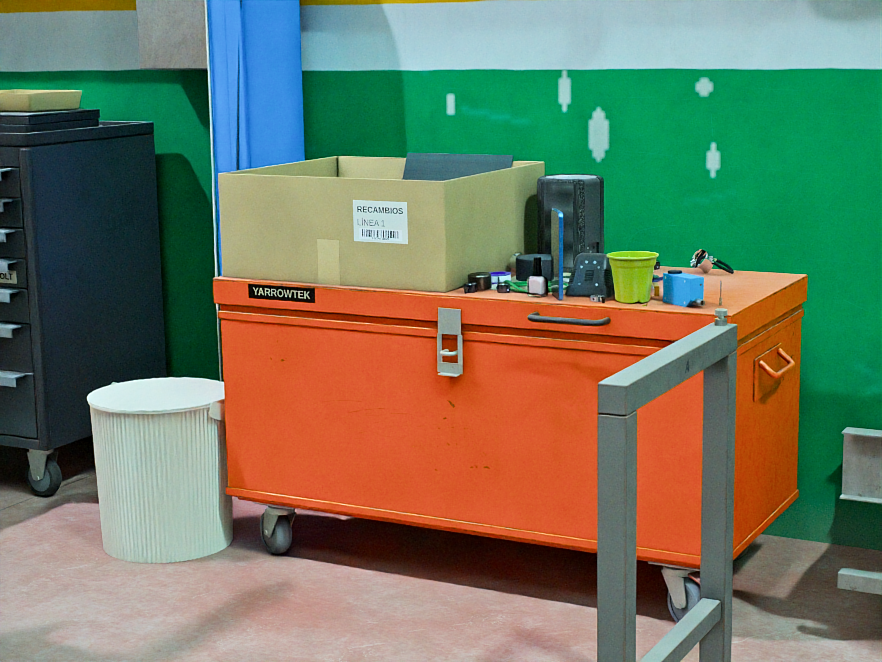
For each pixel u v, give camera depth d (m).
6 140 3.564
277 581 3.180
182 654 2.815
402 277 3.021
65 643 2.876
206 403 3.275
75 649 2.847
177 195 4.005
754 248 3.319
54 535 3.497
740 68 3.265
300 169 3.441
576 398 2.882
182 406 3.252
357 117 3.716
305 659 2.783
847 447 2.724
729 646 2.420
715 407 2.332
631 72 3.378
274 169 3.352
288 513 3.285
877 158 3.167
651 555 2.864
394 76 3.650
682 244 3.393
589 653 2.789
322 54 3.730
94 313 3.795
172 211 4.021
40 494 3.783
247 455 3.261
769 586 3.108
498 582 3.153
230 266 3.207
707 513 2.368
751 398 2.879
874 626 2.895
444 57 3.581
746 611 2.977
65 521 3.596
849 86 3.168
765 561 3.252
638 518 2.866
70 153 3.677
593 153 3.452
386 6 3.627
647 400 2.014
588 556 3.299
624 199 3.437
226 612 3.015
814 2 3.171
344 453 3.145
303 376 3.159
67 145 3.666
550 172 3.508
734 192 3.318
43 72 4.138
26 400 3.683
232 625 2.948
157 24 3.785
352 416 3.121
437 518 3.067
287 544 3.310
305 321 3.129
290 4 3.602
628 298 2.830
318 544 3.404
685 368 2.137
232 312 3.210
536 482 2.952
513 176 3.208
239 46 3.561
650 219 3.417
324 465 3.174
